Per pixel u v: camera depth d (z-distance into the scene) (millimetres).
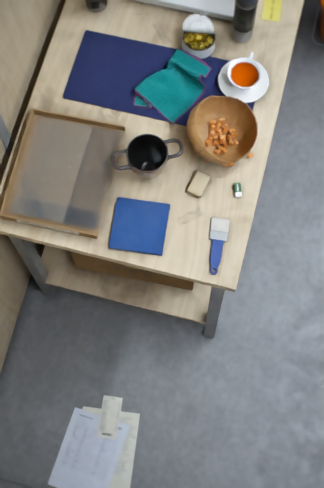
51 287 3107
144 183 2400
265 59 2518
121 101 2476
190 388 3074
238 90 2474
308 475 2969
